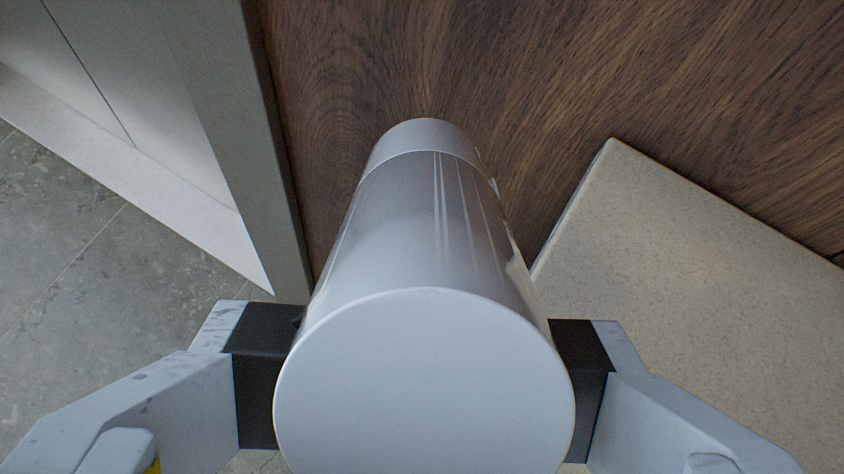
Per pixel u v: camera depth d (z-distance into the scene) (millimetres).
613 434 85
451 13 277
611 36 238
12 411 1015
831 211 248
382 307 66
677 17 216
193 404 78
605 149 277
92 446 63
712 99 236
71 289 1106
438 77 321
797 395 241
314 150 489
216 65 426
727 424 74
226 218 1190
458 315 66
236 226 1186
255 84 416
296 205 619
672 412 76
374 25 315
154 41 734
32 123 1221
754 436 72
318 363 68
